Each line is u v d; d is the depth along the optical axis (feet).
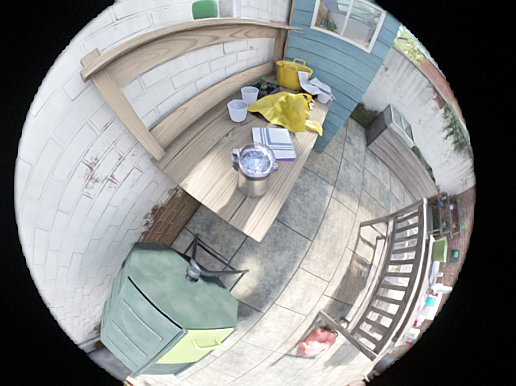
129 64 0.525
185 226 4.017
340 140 5.589
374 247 3.591
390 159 4.732
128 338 0.401
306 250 3.755
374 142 4.980
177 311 0.746
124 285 0.677
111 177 1.184
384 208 4.232
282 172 1.500
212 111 1.924
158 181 2.103
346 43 1.221
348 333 1.272
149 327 0.537
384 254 2.235
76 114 0.418
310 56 2.149
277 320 2.849
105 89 0.468
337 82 2.369
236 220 1.297
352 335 1.135
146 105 1.133
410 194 4.499
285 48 2.281
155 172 1.931
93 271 1.093
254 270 3.554
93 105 0.547
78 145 0.588
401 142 3.481
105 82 0.426
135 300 0.637
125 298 0.623
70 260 0.628
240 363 1.983
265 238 3.926
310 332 2.515
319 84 1.946
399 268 1.461
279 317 2.895
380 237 3.510
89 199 0.936
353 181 4.707
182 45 0.771
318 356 1.852
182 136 1.717
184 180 1.456
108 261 1.468
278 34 1.565
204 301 1.156
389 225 2.548
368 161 5.195
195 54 1.113
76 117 0.434
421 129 2.723
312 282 3.333
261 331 2.682
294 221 4.117
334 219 4.118
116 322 0.463
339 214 4.183
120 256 1.783
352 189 4.564
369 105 4.912
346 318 2.544
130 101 0.912
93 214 1.043
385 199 4.385
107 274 1.464
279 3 0.823
